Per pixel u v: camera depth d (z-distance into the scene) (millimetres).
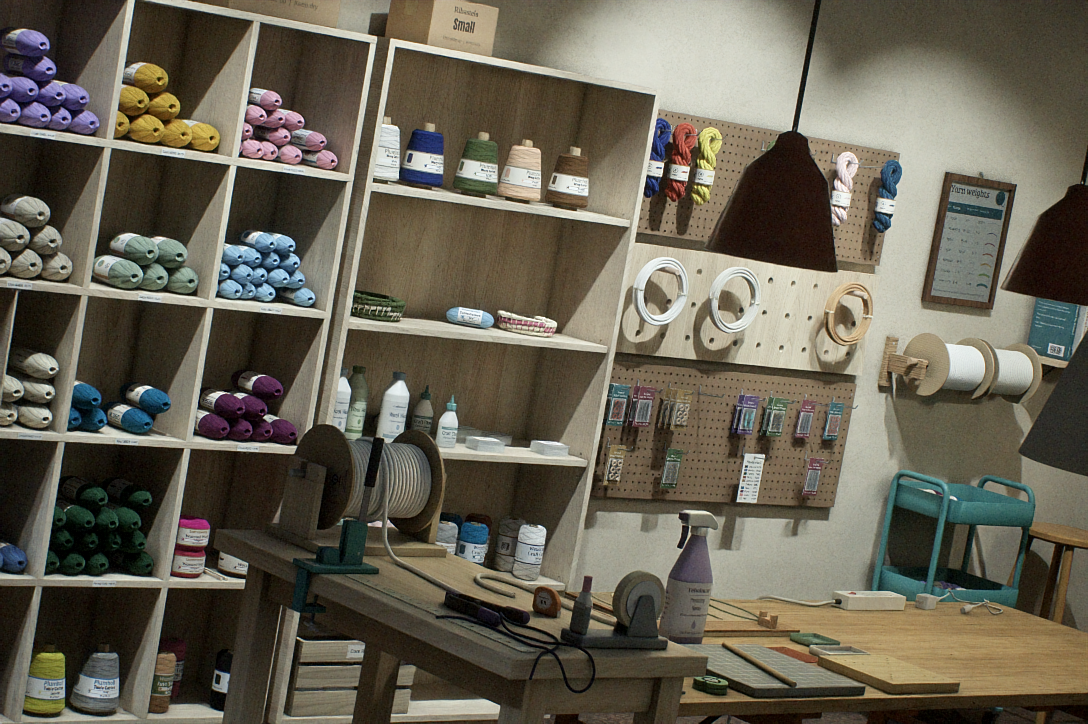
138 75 6059
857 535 8325
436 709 6979
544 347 7287
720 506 7898
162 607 6293
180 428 6268
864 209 8025
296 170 6304
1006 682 5362
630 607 4427
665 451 7670
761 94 7685
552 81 7148
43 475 6062
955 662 5485
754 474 7851
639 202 7044
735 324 7642
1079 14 8549
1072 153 8659
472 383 7166
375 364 6938
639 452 7603
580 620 4375
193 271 6227
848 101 7927
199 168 6284
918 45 8080
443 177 6967
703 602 5132
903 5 8004
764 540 8051
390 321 6674
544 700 4295
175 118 6382
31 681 6160
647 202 7439
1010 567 8859
